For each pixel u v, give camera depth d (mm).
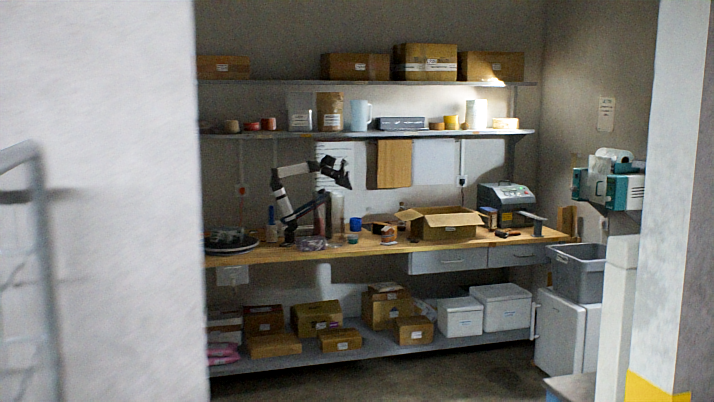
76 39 936
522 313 4200
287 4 3967
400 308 4204
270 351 3749
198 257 1043
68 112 949
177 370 1065
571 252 3915
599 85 3960
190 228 1031
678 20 1327
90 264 996
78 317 1004
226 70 3692
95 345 1019
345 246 3686
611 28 3827
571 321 3612
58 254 980
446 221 3776
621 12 3736
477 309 4066
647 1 3529
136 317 1030
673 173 1360
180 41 977
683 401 1402
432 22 4259
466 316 4055
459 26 4319
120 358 1034
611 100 3856
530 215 3998
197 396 1083
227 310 4030
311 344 3945
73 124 954
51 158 953
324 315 4068
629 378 1521
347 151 4238
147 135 987
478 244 3797
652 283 1436
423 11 4228
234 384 3816
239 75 3727
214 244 3534
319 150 4182
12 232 955
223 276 3389
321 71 4030
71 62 939
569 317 3629
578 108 4175
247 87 3984
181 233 1028
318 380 3873
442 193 4497
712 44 1264
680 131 1336
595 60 3985
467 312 4052
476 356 4231
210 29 3861
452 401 3618
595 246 3955
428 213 4077
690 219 1324
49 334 919
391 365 4088
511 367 4064
